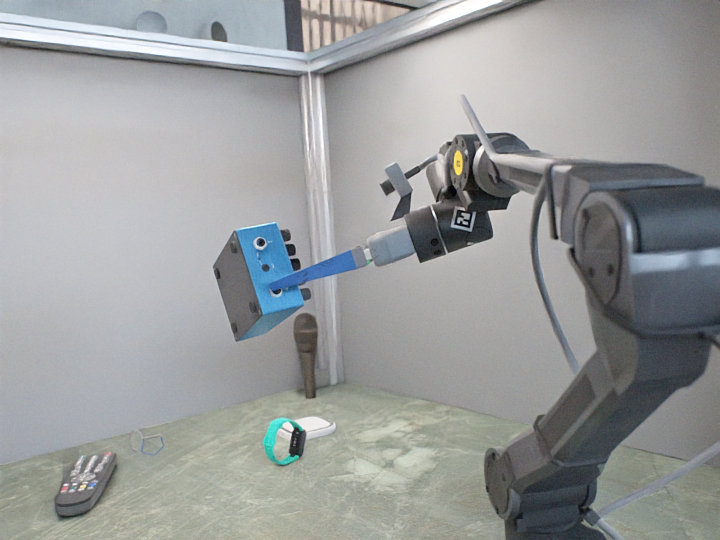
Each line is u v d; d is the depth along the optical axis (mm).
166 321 1284
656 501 811
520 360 1134
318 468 994
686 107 883
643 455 961
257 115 1405
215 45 1296
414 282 1313
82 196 1179
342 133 1436
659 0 896
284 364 1461
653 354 397
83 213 1181
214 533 803
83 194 1180
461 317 1227
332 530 791
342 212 1464
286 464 1019
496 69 1111
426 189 1262
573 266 426
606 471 912
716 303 392
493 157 555
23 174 1117
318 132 1470
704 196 390
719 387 887
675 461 931
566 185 432
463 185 644
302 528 801
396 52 1286
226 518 843
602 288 397
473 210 674
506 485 568
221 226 1356
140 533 817
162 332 1279
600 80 972
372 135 1363
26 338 1125
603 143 979
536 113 1061
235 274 751
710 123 862
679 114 891
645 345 393
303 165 1483
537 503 574
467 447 1041
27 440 1129
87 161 1184
